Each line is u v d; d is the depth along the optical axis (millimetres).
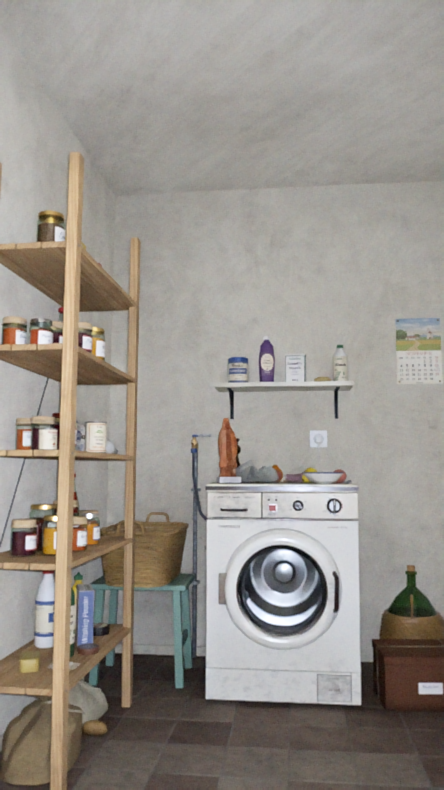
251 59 2233
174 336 3232
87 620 2113
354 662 2356
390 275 3142
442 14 1998
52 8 1978
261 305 3199
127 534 2433
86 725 2090
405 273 3135
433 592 2947
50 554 1936
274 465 2907
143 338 3249
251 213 3261
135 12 1999
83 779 1799
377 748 2009
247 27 2068
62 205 2592
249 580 2827
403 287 3128
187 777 1816
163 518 3131
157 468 3163
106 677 2705
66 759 1708
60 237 1970
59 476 1764
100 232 3100
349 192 3215
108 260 3231
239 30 2083
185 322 3234
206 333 3214
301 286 3187
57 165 2538
